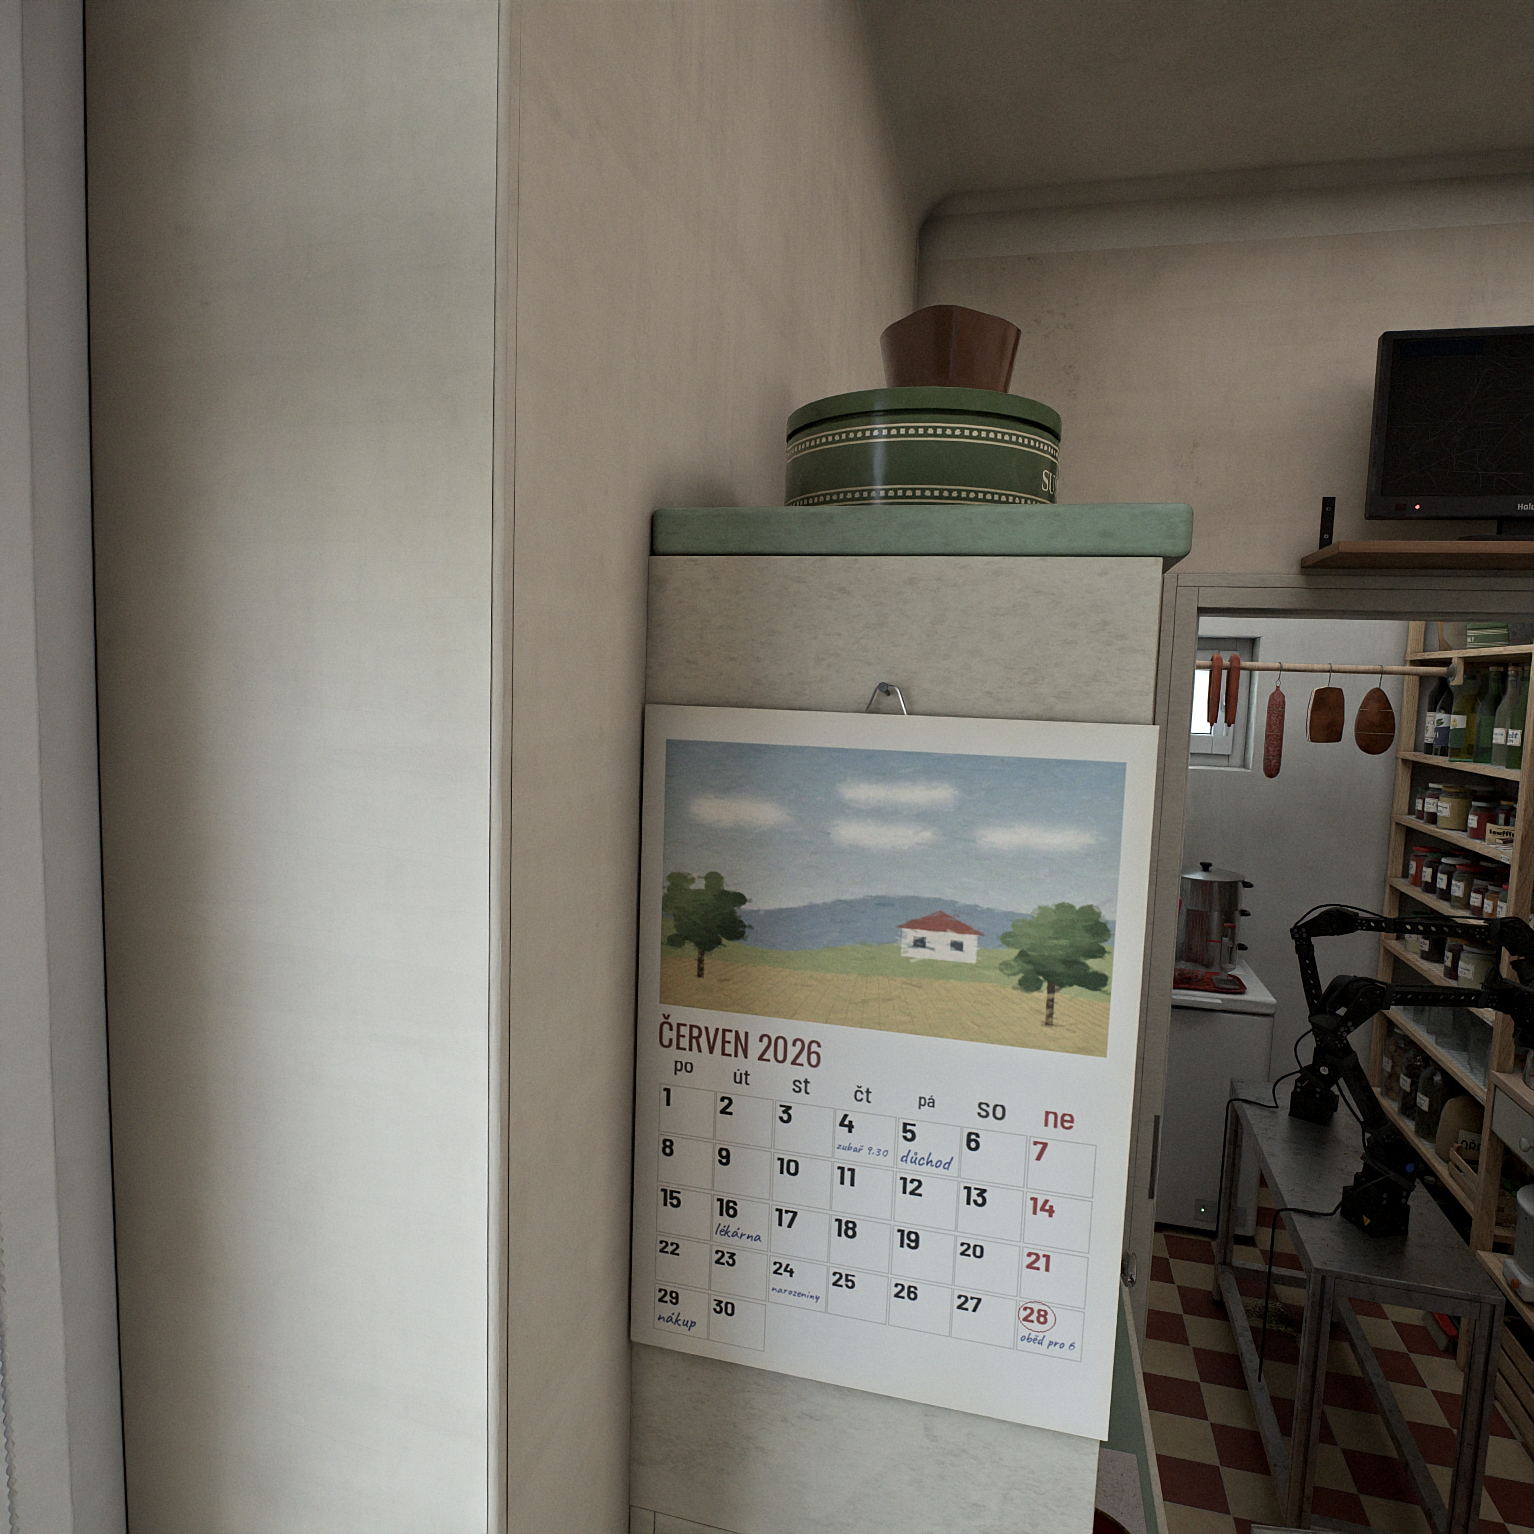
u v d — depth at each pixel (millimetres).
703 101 667
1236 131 1500
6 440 439
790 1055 610
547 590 491
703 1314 638
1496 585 1589
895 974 589
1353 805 3647
